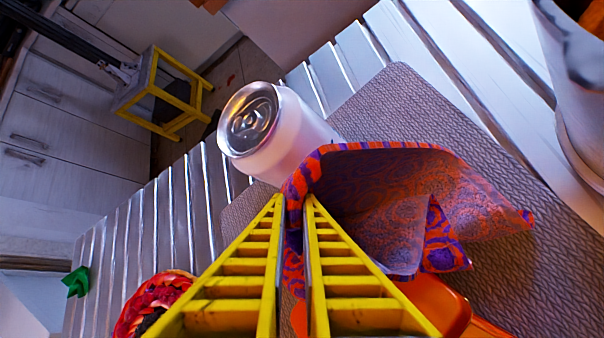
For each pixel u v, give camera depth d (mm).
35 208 1335
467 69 295
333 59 405
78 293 579
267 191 392
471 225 223
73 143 1731
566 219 215
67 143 1703
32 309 820
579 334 194
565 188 224
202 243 439
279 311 88
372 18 388
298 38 857
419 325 70
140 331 399
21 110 1584
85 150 1771
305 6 783
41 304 924
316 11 802
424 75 320
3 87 1611
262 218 118
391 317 76
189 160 529
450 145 278
